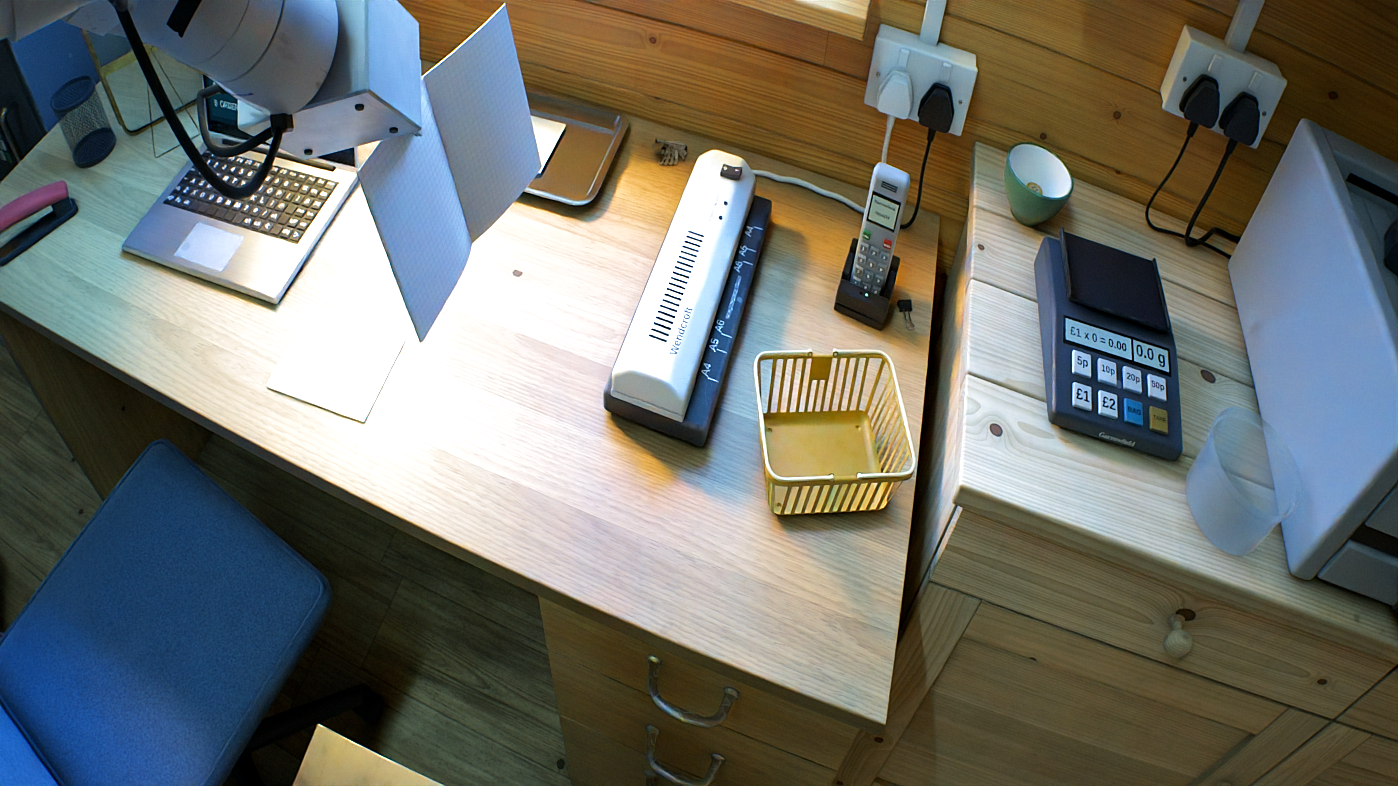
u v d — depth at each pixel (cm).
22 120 121.7
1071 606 82.6
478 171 68.6
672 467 88.0
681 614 78.3
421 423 89.0
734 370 96.2
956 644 95.7
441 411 90.2
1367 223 74.5
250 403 88.8
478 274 102.7
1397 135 81.2
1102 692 91.7
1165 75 90.3
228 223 104.1
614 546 82.1
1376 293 62.2
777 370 96.6
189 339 93.6
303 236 103.3
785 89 112.6
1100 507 73.1
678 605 78.8
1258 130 83.6
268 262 100.2
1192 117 86.3
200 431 170.1
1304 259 75.2
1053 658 89.5
